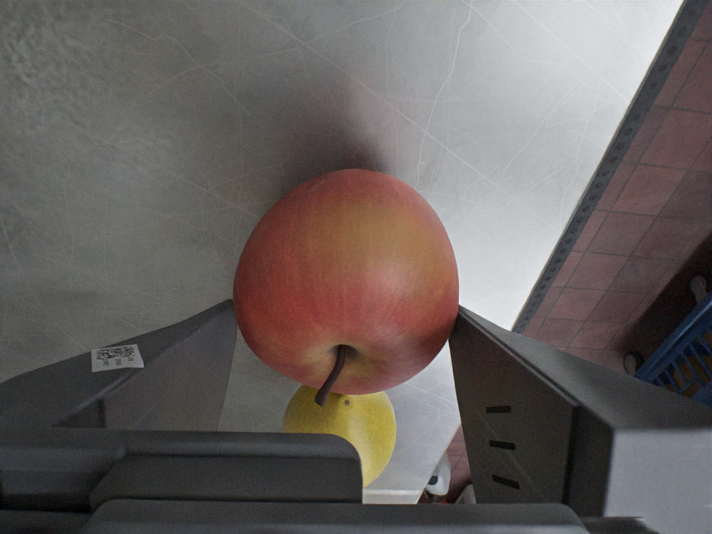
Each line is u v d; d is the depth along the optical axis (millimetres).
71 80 125
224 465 52
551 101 133
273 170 147
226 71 125
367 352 114
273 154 143
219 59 123
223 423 256
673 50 956
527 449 83
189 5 114
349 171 124
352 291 100
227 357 125
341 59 124
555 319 1567
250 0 113
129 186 150
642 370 1533
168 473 50
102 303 187
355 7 115
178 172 146
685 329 1368
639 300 1510
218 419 119
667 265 1402
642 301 1514
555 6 115
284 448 54
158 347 88
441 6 115
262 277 108
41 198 152
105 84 127
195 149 141
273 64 124
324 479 50
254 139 139
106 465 52
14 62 122
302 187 122
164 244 167
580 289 1468
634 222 1284
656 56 127
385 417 188
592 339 1649
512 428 90
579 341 1655
